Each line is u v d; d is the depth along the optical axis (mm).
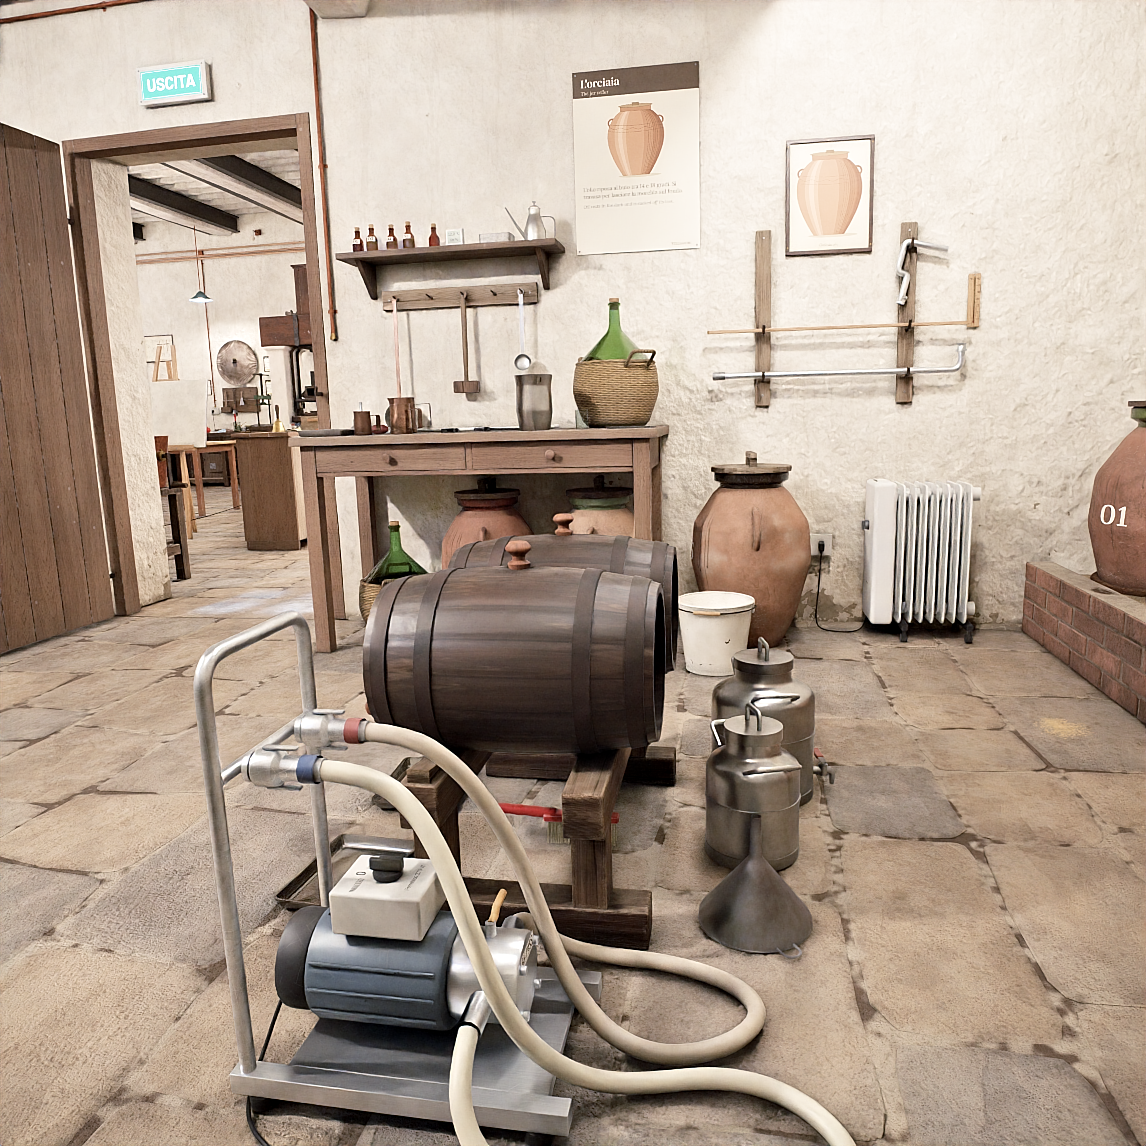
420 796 1440
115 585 4212
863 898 1606
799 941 1469
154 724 2661
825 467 3526
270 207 11431
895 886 1642
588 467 3128
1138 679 2443
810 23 3234
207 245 13084
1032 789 2035
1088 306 3246
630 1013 1319
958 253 3292
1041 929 1485
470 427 3756
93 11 3707
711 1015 1305
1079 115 3134
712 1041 1198
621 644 1404
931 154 3245
